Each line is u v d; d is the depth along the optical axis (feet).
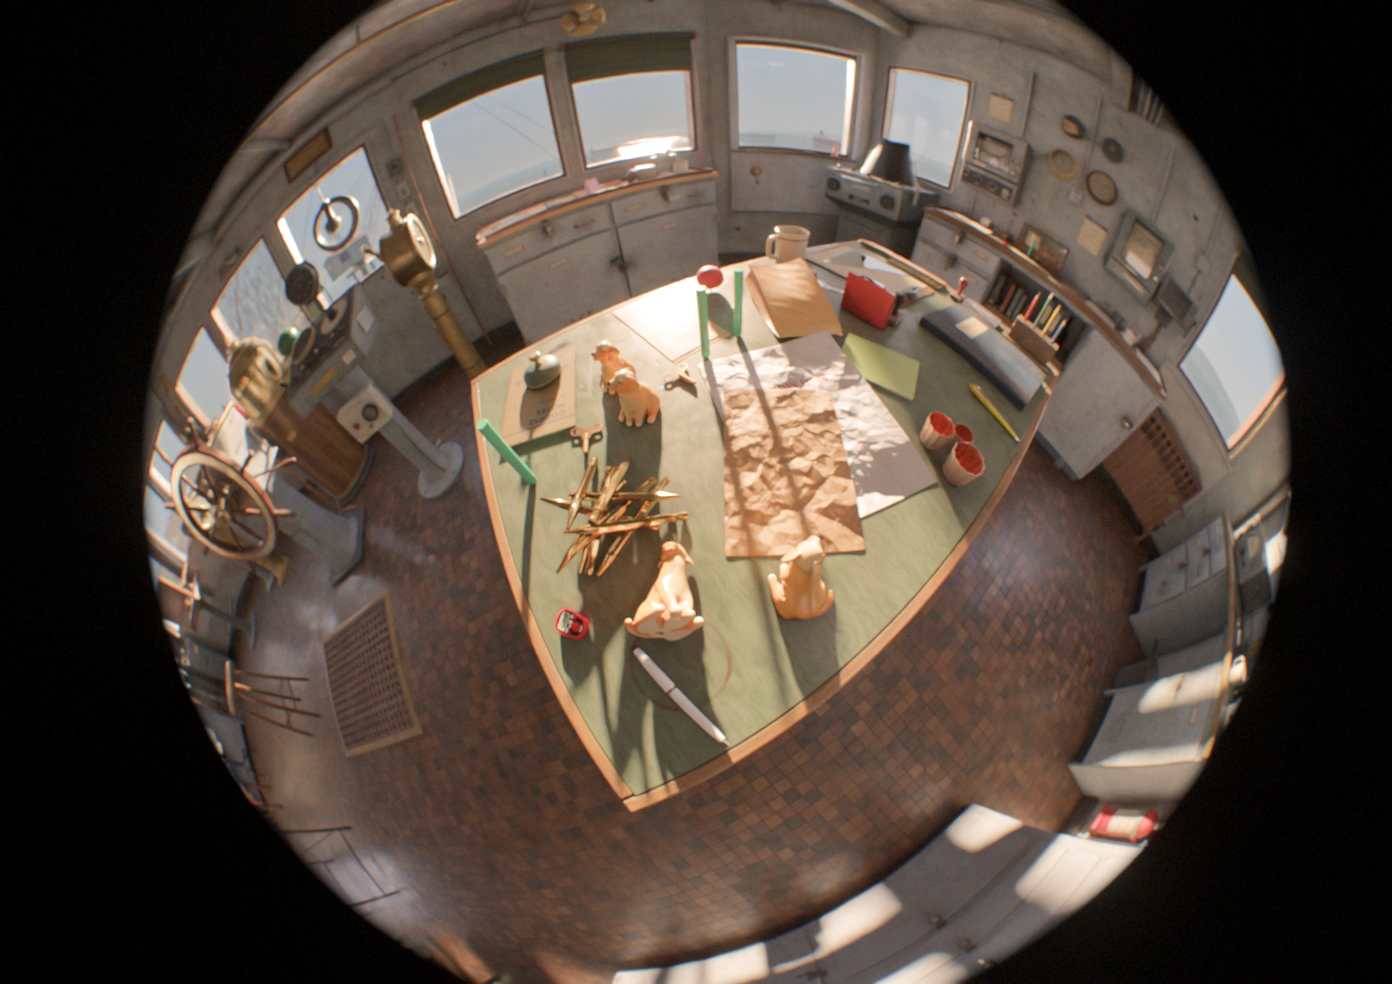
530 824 1.884
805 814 2.128
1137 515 2.934
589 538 0.989
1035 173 2.387
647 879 1.582
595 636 0.965
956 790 1.906
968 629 3.122
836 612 0.986
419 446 4.029
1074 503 3.853
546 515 1.216
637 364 1.677
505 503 1.248
